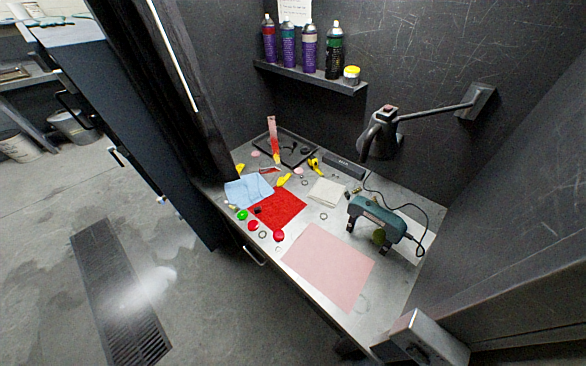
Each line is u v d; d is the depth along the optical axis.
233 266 1.598
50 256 1.681
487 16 0.524
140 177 2.341
